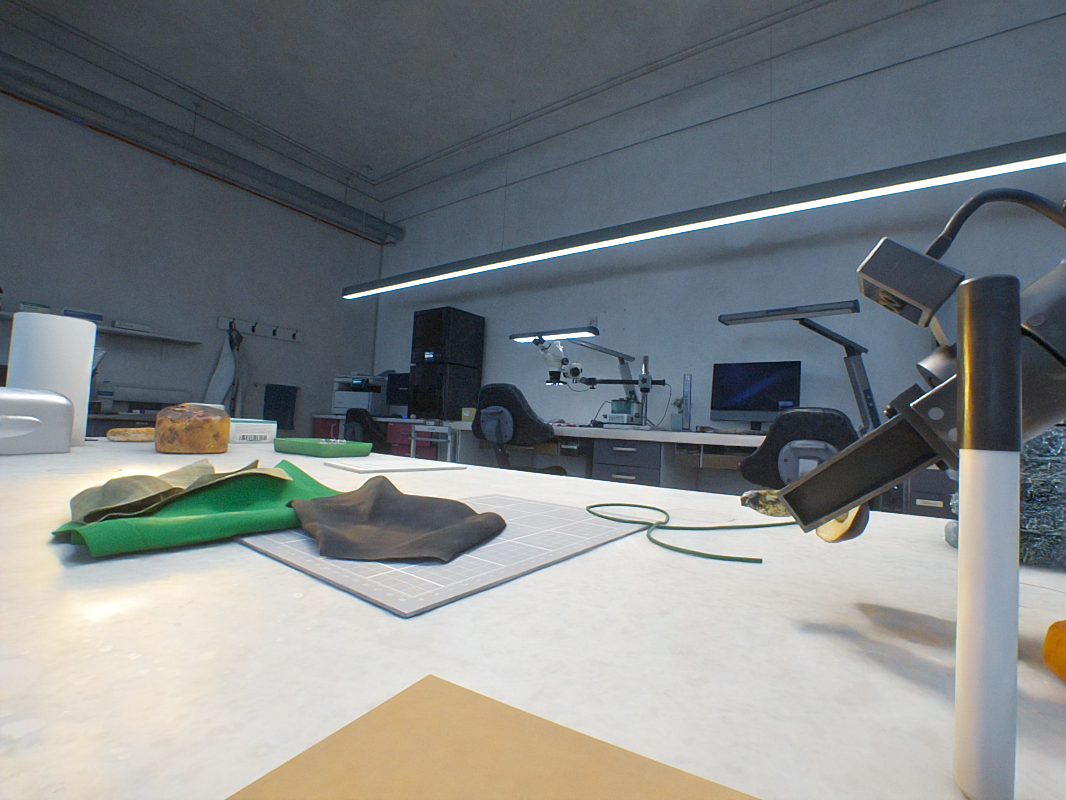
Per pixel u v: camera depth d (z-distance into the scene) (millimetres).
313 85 3285
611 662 177
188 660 160
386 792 76
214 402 3819
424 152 4101
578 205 3833
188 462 750
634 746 129
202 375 3856
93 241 3267
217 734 124
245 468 403
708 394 3127
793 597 257
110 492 341
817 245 2815
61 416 770
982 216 2376
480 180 4436
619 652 186
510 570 277
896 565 330
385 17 2692
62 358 881
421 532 347
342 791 76
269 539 314
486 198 4438
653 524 418
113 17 2725
